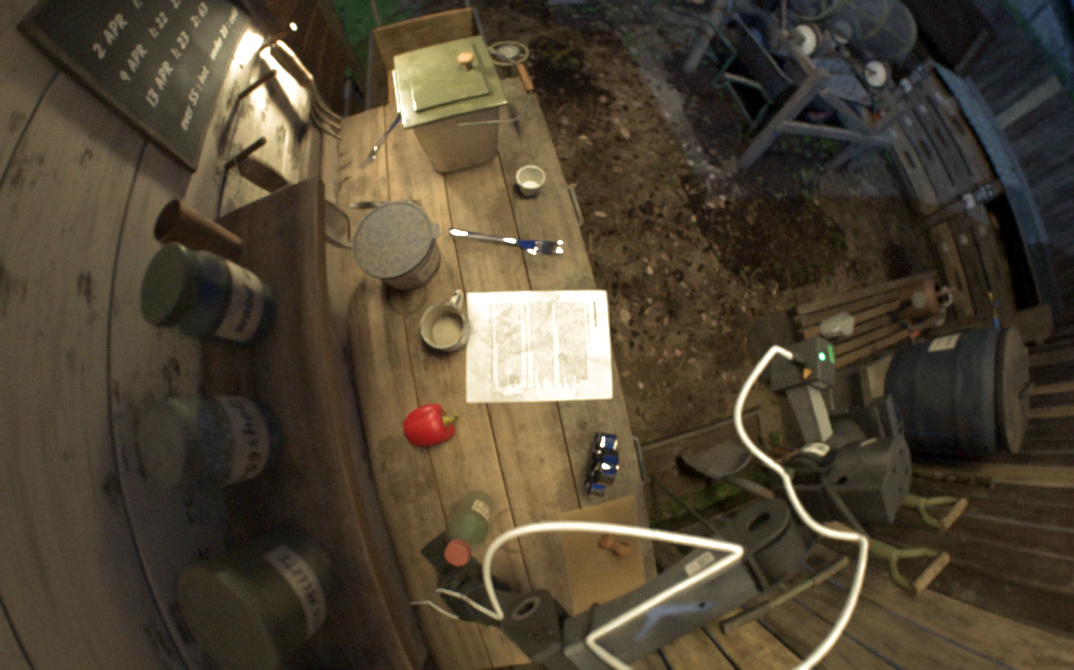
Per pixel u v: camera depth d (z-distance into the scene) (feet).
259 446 0.797
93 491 0.407
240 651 0.472
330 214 1.963
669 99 5.700
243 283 0.809
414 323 2.313
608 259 5.227
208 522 0.790
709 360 5.022
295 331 0.974
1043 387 1.663
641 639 0.784
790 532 0.735
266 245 1.014
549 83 5.687
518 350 2.294
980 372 1.577
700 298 5.157
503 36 5.941
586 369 2.282
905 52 2.452
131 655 0.287
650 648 0.778
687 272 5.202
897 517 2.200
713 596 0.758
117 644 0.267
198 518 0.754
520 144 2.514
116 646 0.261
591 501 2.167
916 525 1.904
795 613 1.850
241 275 0.811
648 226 5.282
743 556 0.740
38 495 0.235
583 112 5.588
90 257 0.488
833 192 5.551
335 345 2.103
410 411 2.234
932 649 0.701
